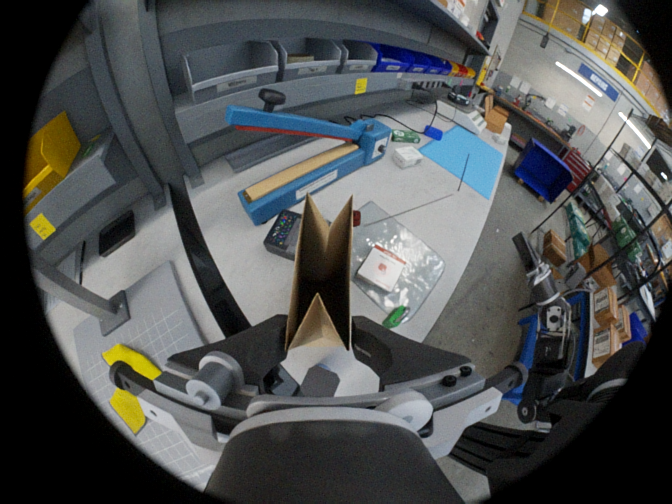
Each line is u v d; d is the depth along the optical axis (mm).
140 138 311
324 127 403
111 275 221
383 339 90
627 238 430
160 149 375
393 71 673
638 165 440
